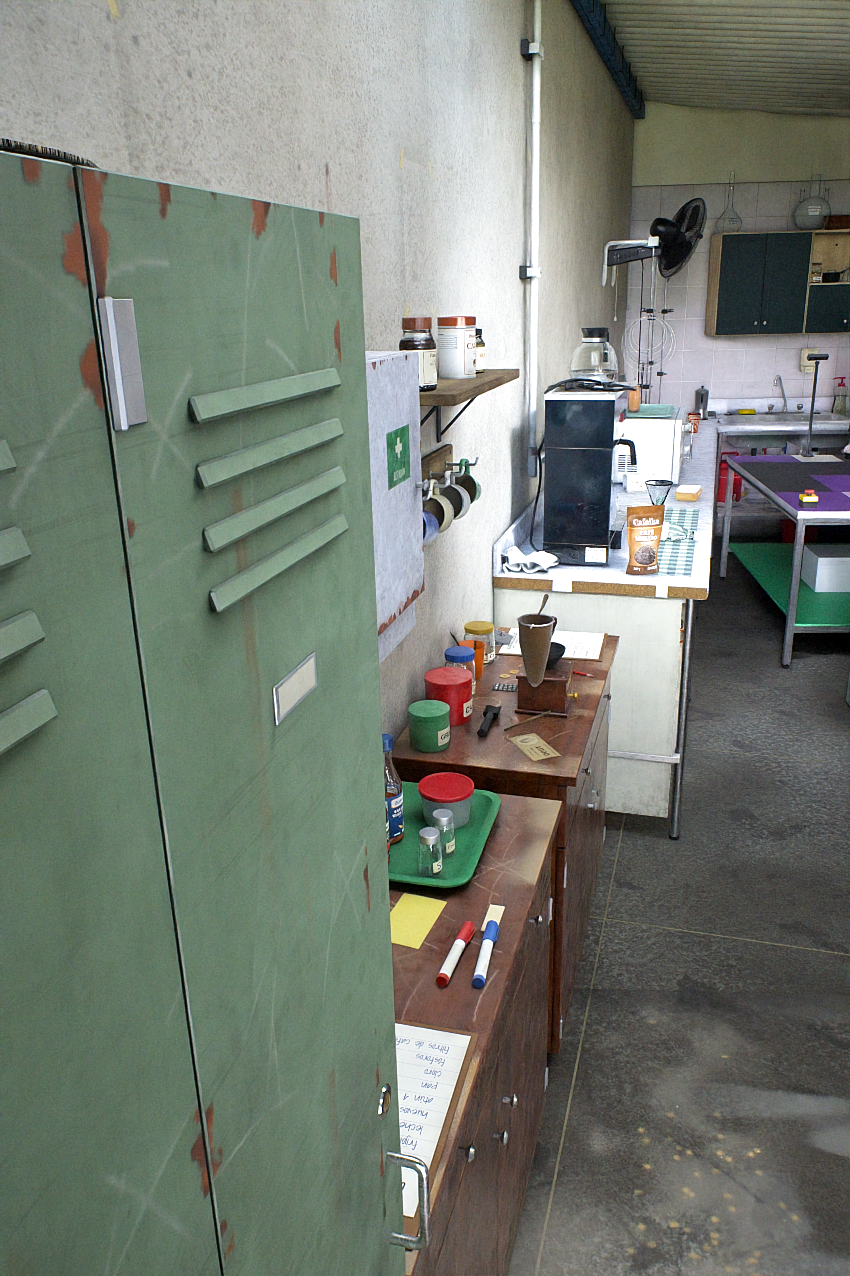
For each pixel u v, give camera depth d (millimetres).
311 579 582
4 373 319
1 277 315
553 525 3136
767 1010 2477
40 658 347
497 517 3093
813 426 6214
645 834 3290
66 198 343
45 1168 372
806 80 5213
